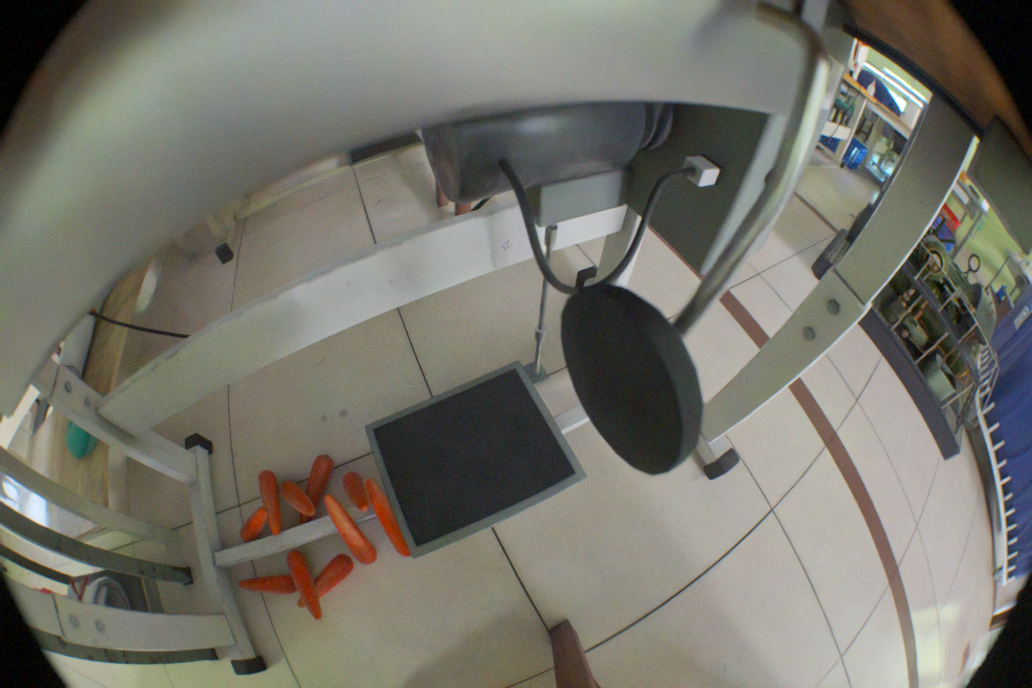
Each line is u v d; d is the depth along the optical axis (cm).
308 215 103.6
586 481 60.2
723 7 5.5
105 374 44.2
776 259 94.7
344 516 46.7
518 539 54.8
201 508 46.9
